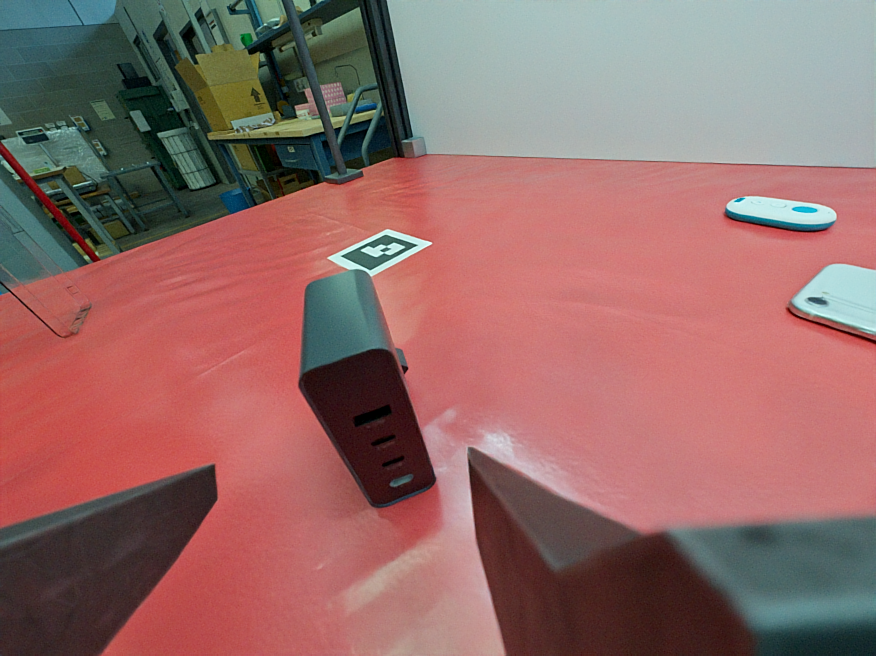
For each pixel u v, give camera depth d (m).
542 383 0.183
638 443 0.148
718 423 0.149
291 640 0.113
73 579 0.058
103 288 0.413
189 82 2.388
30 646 0.053
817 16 0.308
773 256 0.241
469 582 0.118
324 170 1.623
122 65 5.463
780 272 0.225
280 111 2.786
